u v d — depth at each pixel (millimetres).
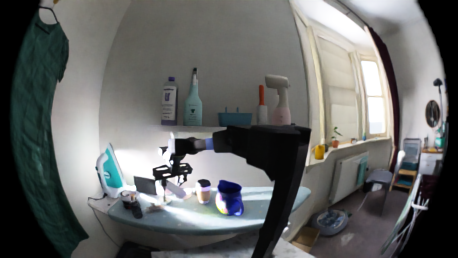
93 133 564
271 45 835
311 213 1222
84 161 447
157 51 713
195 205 505
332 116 1402
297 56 866
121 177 519
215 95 757
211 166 732
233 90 774
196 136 729
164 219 372
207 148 242
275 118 665
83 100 470
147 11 705
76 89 401
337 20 1232
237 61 788
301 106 845
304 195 542
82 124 465
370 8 835
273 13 863
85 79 466
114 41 657
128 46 678
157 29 716
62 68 237
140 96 686
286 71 840
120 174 518
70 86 350
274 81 667
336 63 1489
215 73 763
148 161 675
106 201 373
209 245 338
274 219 132
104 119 634
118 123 653
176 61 730
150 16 709
